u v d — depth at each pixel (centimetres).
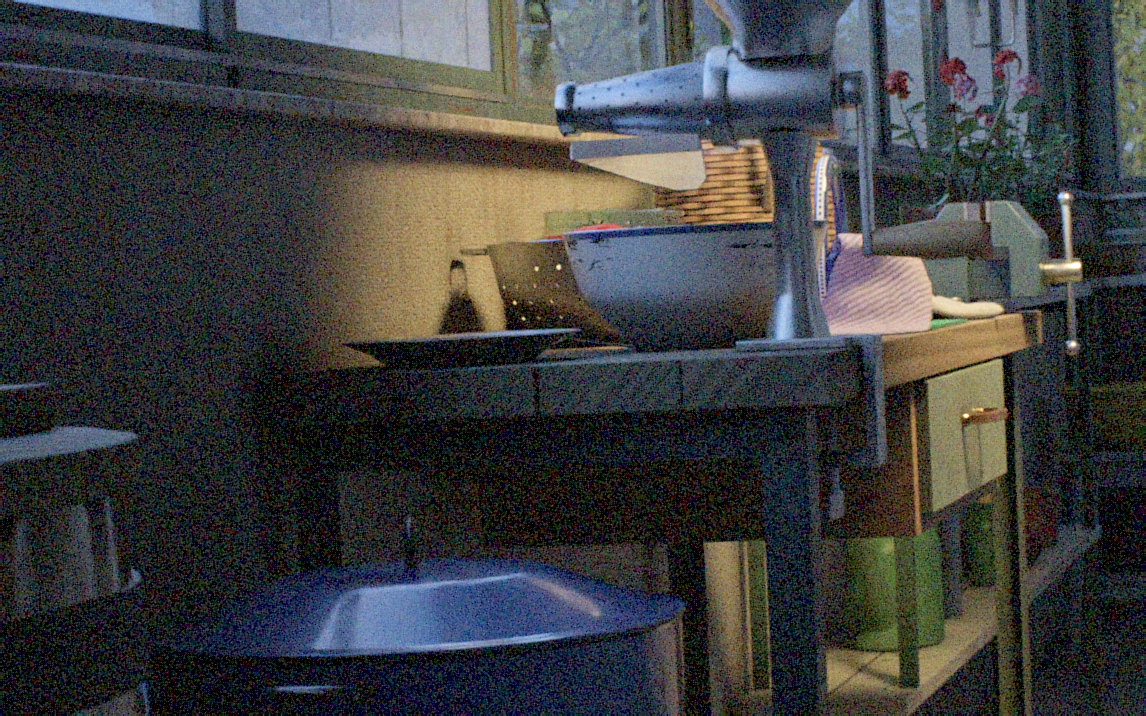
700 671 333.9
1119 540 804.8
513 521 258.7
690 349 236.7
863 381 220.7
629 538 255.9
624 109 224.4
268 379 221.9
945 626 427.0
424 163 263.9
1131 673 634.0
